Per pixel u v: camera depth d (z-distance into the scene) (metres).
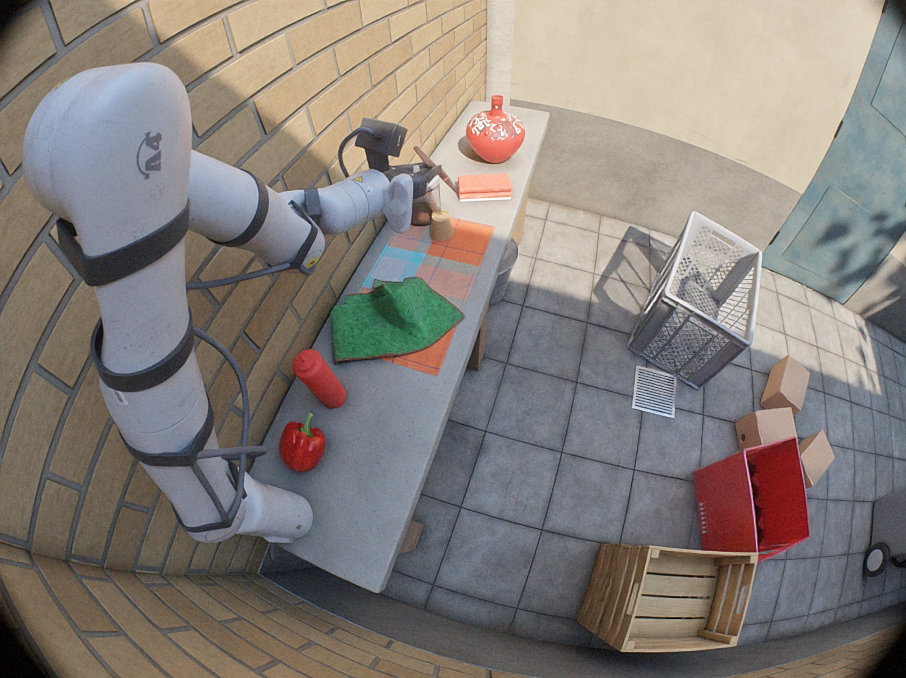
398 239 0.973
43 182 0.089
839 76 0.707
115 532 0.320
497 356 1.544
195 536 0.318
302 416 0.722
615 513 1.185
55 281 0.228
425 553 1.142
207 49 0.317
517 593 1.056
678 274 1.743
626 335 1.578
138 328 0.165
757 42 0.863
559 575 1.081
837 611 0.680
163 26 0.234
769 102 1.050
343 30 0.551
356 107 0.700
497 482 1.274
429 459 0.684
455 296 0.870
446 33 0.980
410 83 0.886
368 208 0.507
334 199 0.460
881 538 0.730
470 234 0.976
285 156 0.555
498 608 1.029
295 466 0.613
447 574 1.101
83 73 0.088
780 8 0.662
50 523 0.203
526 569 1.101
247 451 0.314
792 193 1.326
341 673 0.404
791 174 1.254
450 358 0.787
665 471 1.251
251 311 0.588
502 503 1.232
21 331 0.187
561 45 1.284
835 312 1.607
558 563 1.105
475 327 0.827
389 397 0.743
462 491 1.260
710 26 0.927
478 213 1.021
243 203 0.275
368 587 0.546
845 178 1.062
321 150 0.645
